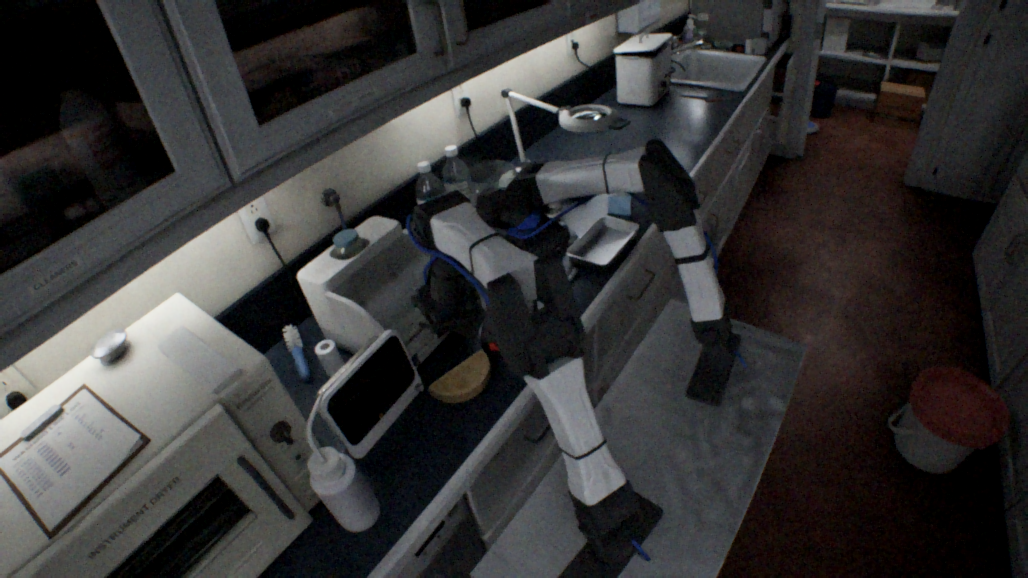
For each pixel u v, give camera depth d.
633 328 1.504
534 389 0.639
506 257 0.608
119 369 0.700
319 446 0.808
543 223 0.965
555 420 0.636
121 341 0.714
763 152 2.957
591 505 0.638
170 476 0.569
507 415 0.956
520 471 1.103
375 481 0.878
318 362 1.136
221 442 0.624
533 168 0.878
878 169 3.134
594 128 1.285
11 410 0.741
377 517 0.812
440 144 1.511
